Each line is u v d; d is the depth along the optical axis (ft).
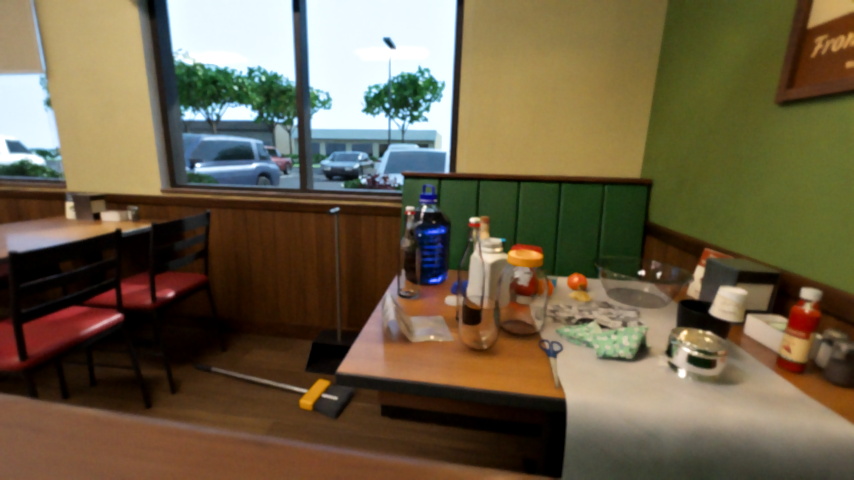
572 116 5.753
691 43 4.588
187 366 6.432
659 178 5.187
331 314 7.222
